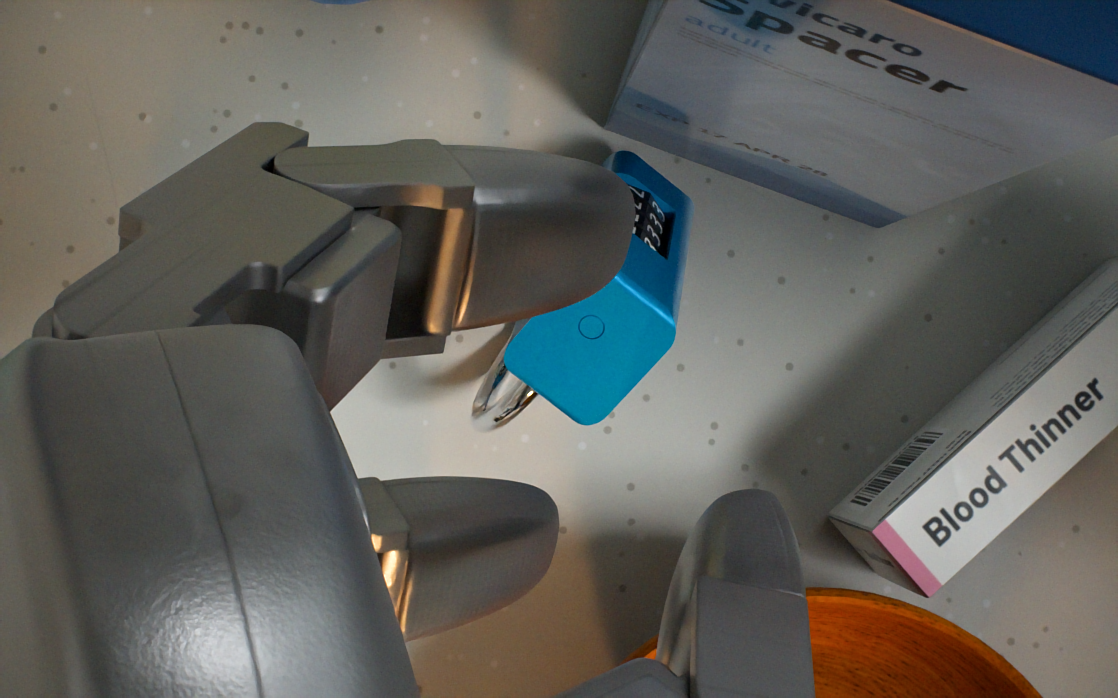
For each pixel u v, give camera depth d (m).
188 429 0.159
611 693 0.185
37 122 0.383
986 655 0.339
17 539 0.150
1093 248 0.397
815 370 0.392
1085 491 0.396
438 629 0.263
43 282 0.382
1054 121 0.250
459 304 0.229
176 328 0.172
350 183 0.214
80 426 0.157
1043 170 0.397
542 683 0.387
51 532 0.147
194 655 0.141
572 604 0.388
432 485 0.262
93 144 0.384
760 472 0.391
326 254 0.202
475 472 0.387
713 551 0.216
